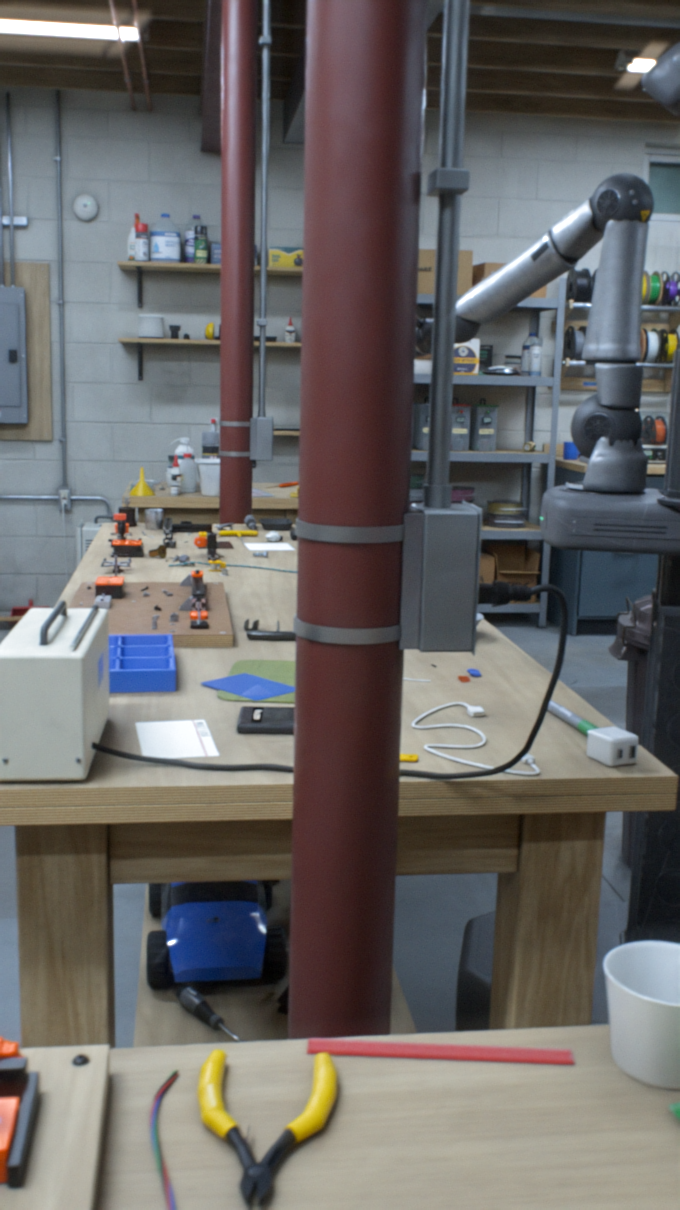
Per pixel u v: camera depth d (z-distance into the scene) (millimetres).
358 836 932
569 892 1203
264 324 3048
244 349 3037
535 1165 563
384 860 950
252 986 1843
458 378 5806
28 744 1060
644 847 1930
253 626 1742
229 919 1865
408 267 864
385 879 955
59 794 1064
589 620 5976
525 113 5823
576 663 5340
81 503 6129
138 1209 527
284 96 5664
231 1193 539
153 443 6116
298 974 973
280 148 5919
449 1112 603
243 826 1155
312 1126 577
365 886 942
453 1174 555
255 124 2958
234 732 1244
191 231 5824
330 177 843
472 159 6045
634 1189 548
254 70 2926
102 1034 1168
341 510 883
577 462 5940
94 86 5548
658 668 1872
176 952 1801
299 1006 977
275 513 4015
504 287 1952
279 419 6175
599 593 5875
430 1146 575
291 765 1142
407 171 848
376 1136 582
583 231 1842
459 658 1607
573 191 6140
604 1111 607
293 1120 581
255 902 1913
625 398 1841
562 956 1216
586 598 5872
